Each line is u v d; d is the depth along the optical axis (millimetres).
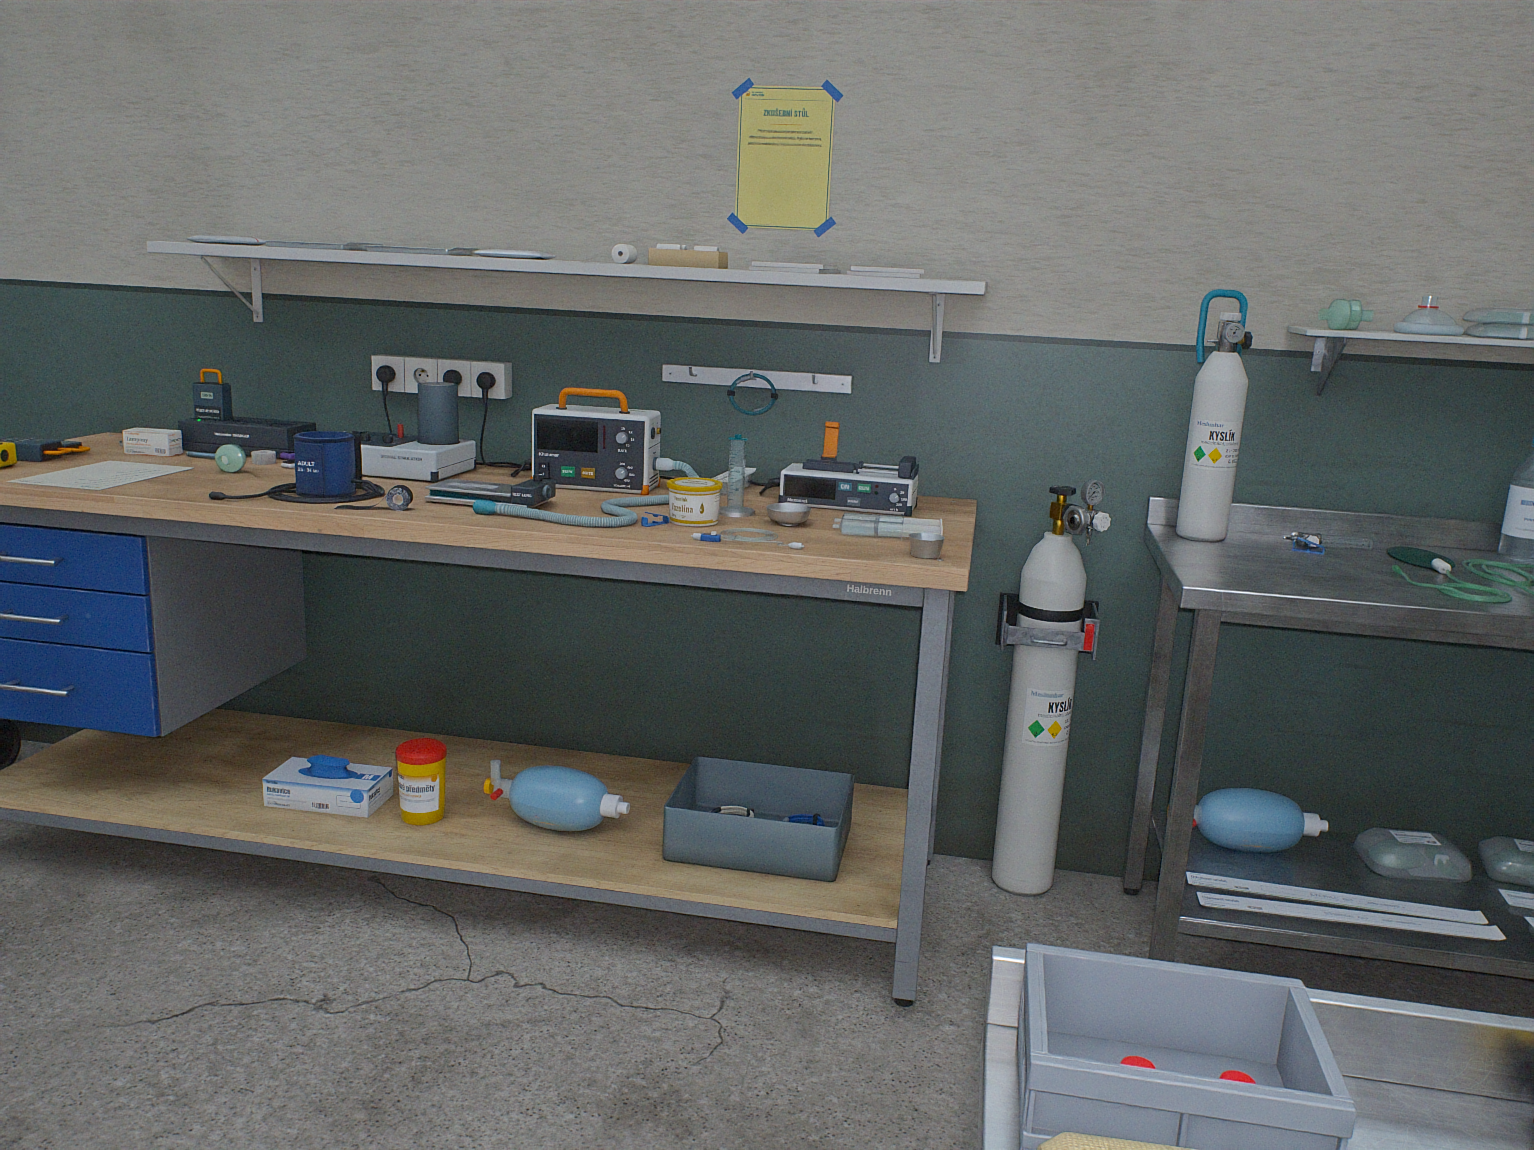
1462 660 2687
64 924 2523
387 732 3135
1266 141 2525
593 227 2814
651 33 2695
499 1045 2205
